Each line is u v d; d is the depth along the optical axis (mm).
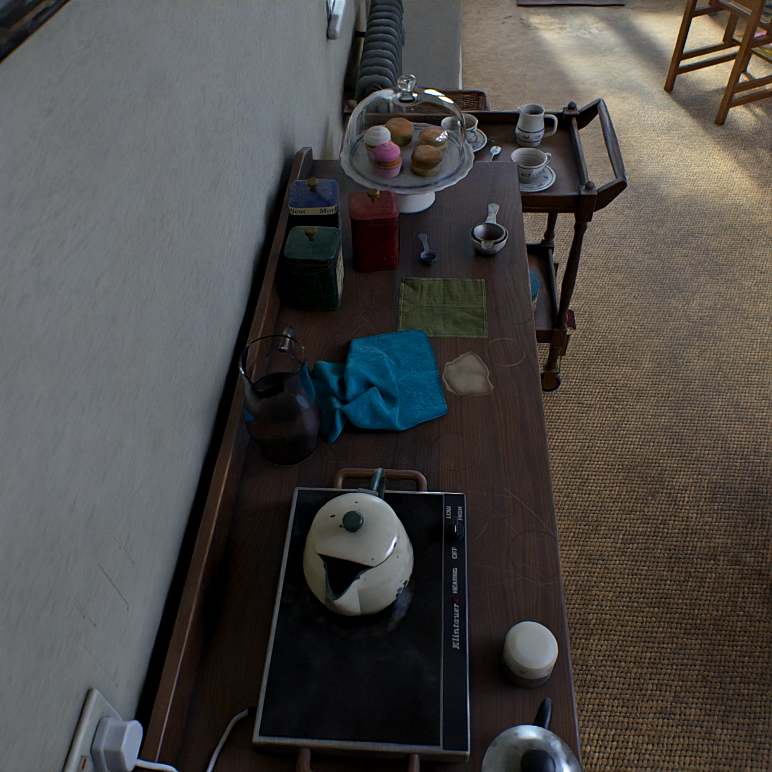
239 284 1223
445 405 1181
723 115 3383
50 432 621
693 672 1767
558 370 2286
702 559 1963
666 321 2569
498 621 949
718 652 1798
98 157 695
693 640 1819
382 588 855
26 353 580
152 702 877
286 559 968
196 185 986
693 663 1781
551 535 1030
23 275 573
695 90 3651
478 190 1590
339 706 839
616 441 2229
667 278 2719
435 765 838
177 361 931
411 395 1199
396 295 1371
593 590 1912
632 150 3301
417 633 893
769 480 2124
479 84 3742
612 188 1800
